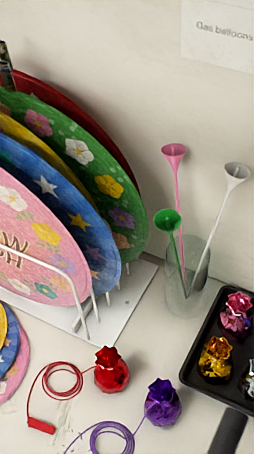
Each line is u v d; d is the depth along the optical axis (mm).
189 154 878
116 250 864
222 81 736
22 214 826
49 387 1006
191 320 1069
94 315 1084
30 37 851
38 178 807
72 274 907
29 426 962
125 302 1096
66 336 1067
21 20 832
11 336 1059
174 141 872
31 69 907
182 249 1000
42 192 832
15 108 847
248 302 974
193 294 1104
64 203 826
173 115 829
